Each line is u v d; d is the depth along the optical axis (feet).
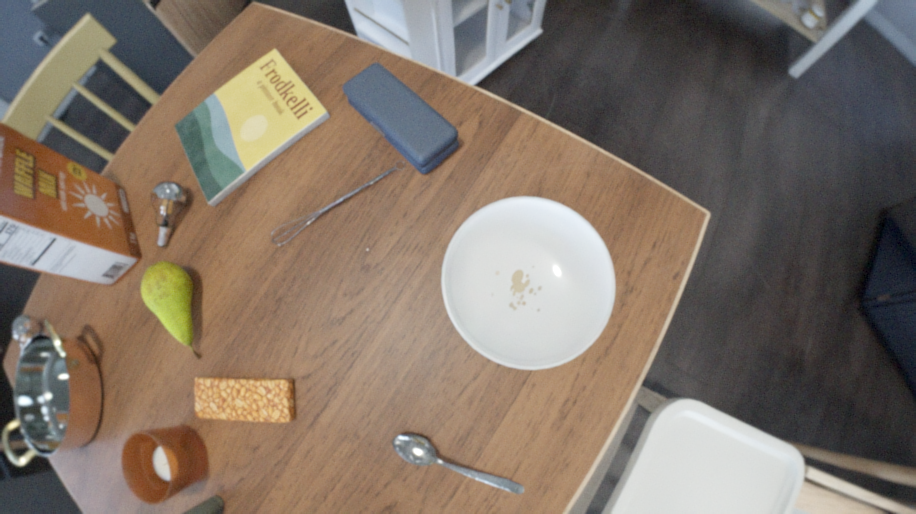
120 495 0.903
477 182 1.191
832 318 3.126
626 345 1.008
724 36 4.429
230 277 1.136
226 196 1.232
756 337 3.164
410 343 1.046
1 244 0.641
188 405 1.009
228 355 1.056
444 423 0.972
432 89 1.319
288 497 0.917
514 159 1.210
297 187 1.223
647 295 1.048
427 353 1.035
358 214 1.179
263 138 1.252
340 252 1.142
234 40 1.502
